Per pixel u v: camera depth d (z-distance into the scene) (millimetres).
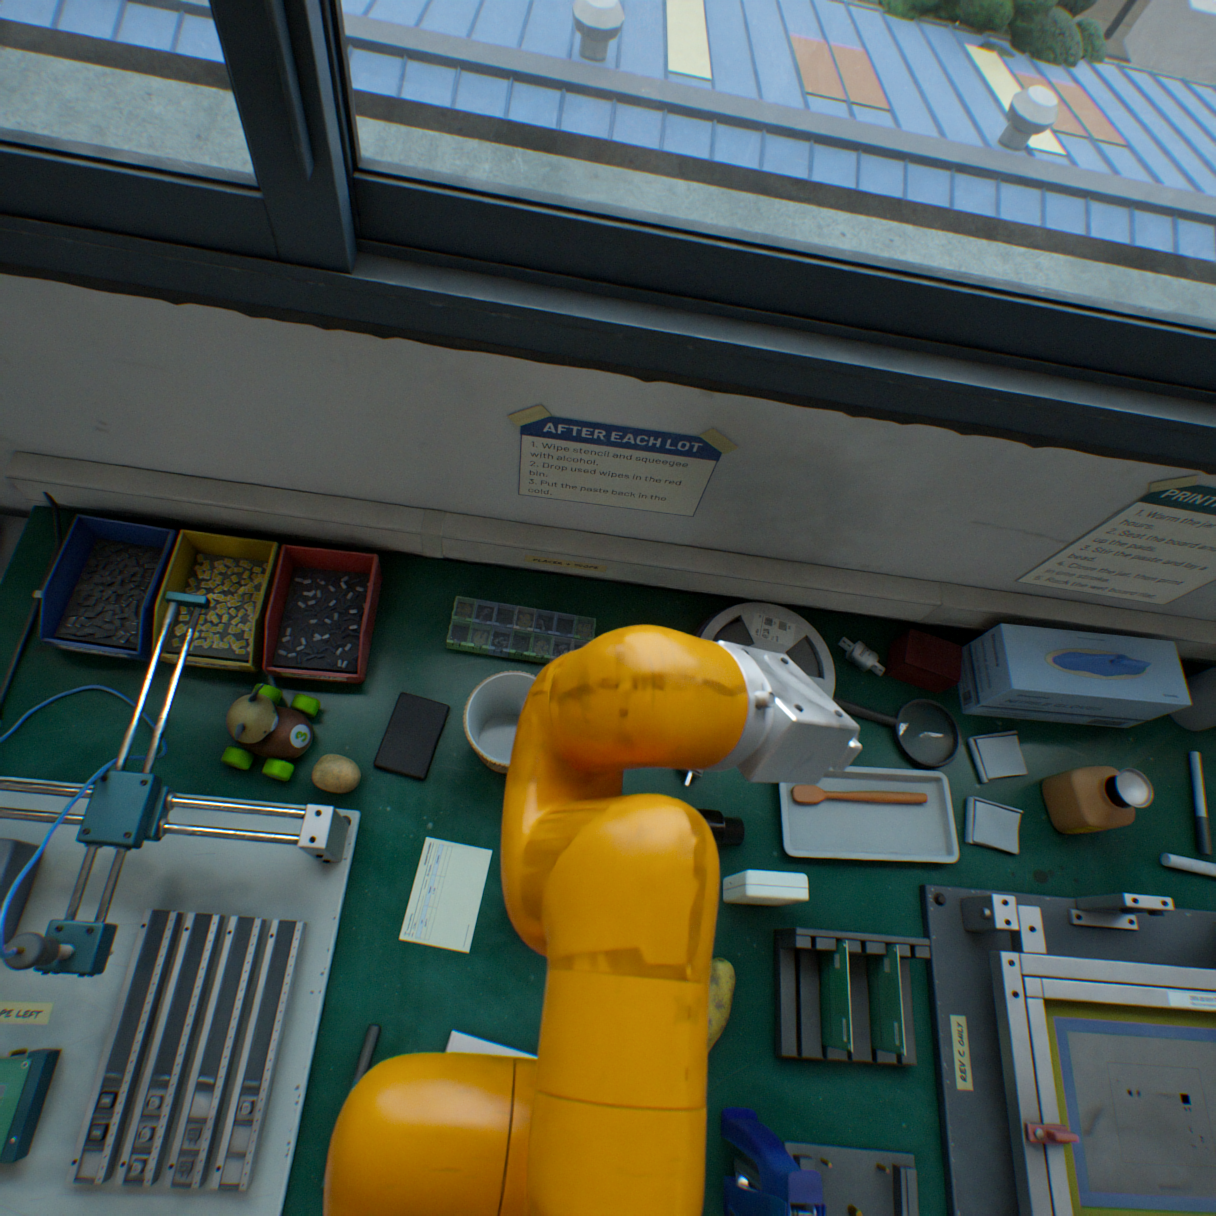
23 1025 754
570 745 453
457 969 844
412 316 667
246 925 799
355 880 863
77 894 695
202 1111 737
